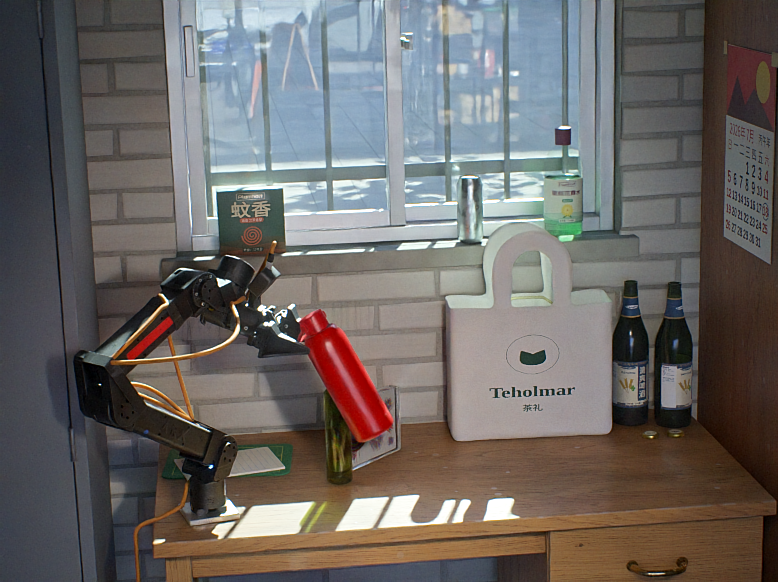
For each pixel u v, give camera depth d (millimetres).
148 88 3057
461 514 2740
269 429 3244
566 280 3049
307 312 3196
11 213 2618
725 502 2761
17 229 2625
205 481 2727
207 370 3201
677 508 2746
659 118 3187
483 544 2773
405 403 3263
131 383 2530
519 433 3115
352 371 2664
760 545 2802
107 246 3118
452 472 2946
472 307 3160
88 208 3034
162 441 2635
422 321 3226
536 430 3115
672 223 3241
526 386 3093
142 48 3038
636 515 2739
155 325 2583
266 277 2662
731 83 2984
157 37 3037
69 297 2661
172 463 3029
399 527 2695
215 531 2695
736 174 2983
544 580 2815
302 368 3223
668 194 3228
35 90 2577
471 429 3106
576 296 3170
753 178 2891
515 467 2962
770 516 2906
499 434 3113
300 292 3185
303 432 3197
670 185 3221
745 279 2974
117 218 3110
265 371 3216
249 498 2843
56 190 2618
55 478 2730
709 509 2753
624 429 3160
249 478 2944
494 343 3070
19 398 2690
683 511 2748
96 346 3048
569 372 3094
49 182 2613
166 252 3137
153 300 2623
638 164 3206
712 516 2756
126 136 3073
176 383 3197
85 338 2808
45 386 2691
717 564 2801
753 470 2986
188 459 2775
